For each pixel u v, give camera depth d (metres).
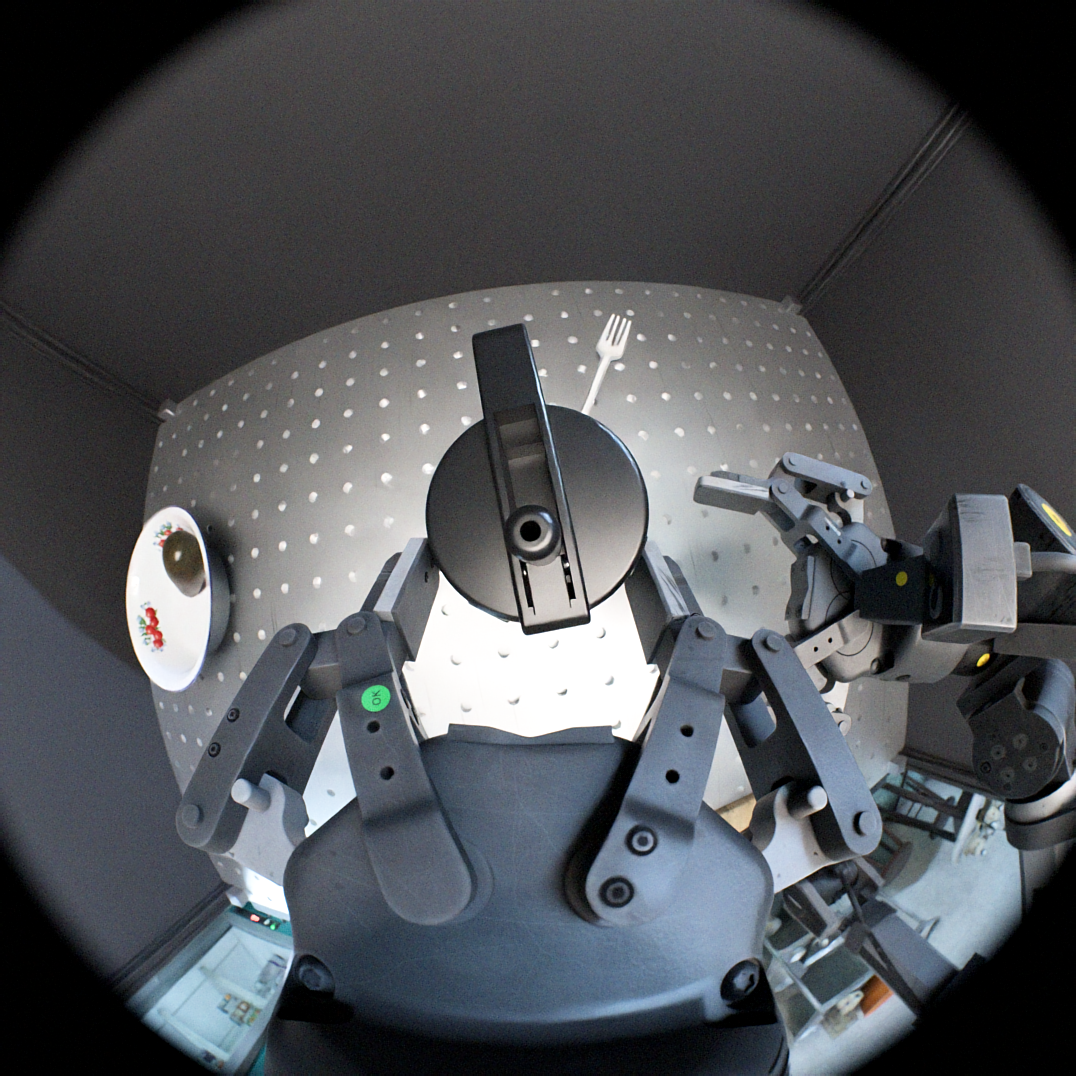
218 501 0.334
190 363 0.303
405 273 0.332
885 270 0.215
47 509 0.128
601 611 0.329
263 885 0.237
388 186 0.202
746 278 0.382
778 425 0.375
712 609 0.333
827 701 0.109
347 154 0.147
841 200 0.176
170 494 0.333
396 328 0.380
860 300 0.290
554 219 0.290
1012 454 0.121
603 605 0.330
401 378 0.366
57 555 0.146
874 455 0.376
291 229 0.205
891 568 0.090
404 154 0.169
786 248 0.299
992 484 0.162
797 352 0.405
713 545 0.344
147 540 0.261
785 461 0.138
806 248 0.287
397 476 0.345
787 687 0.056
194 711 0.284
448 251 0.315
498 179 0.225
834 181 0.151
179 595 0.309
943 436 0.231
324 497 0.339
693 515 0.349
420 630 0.096
